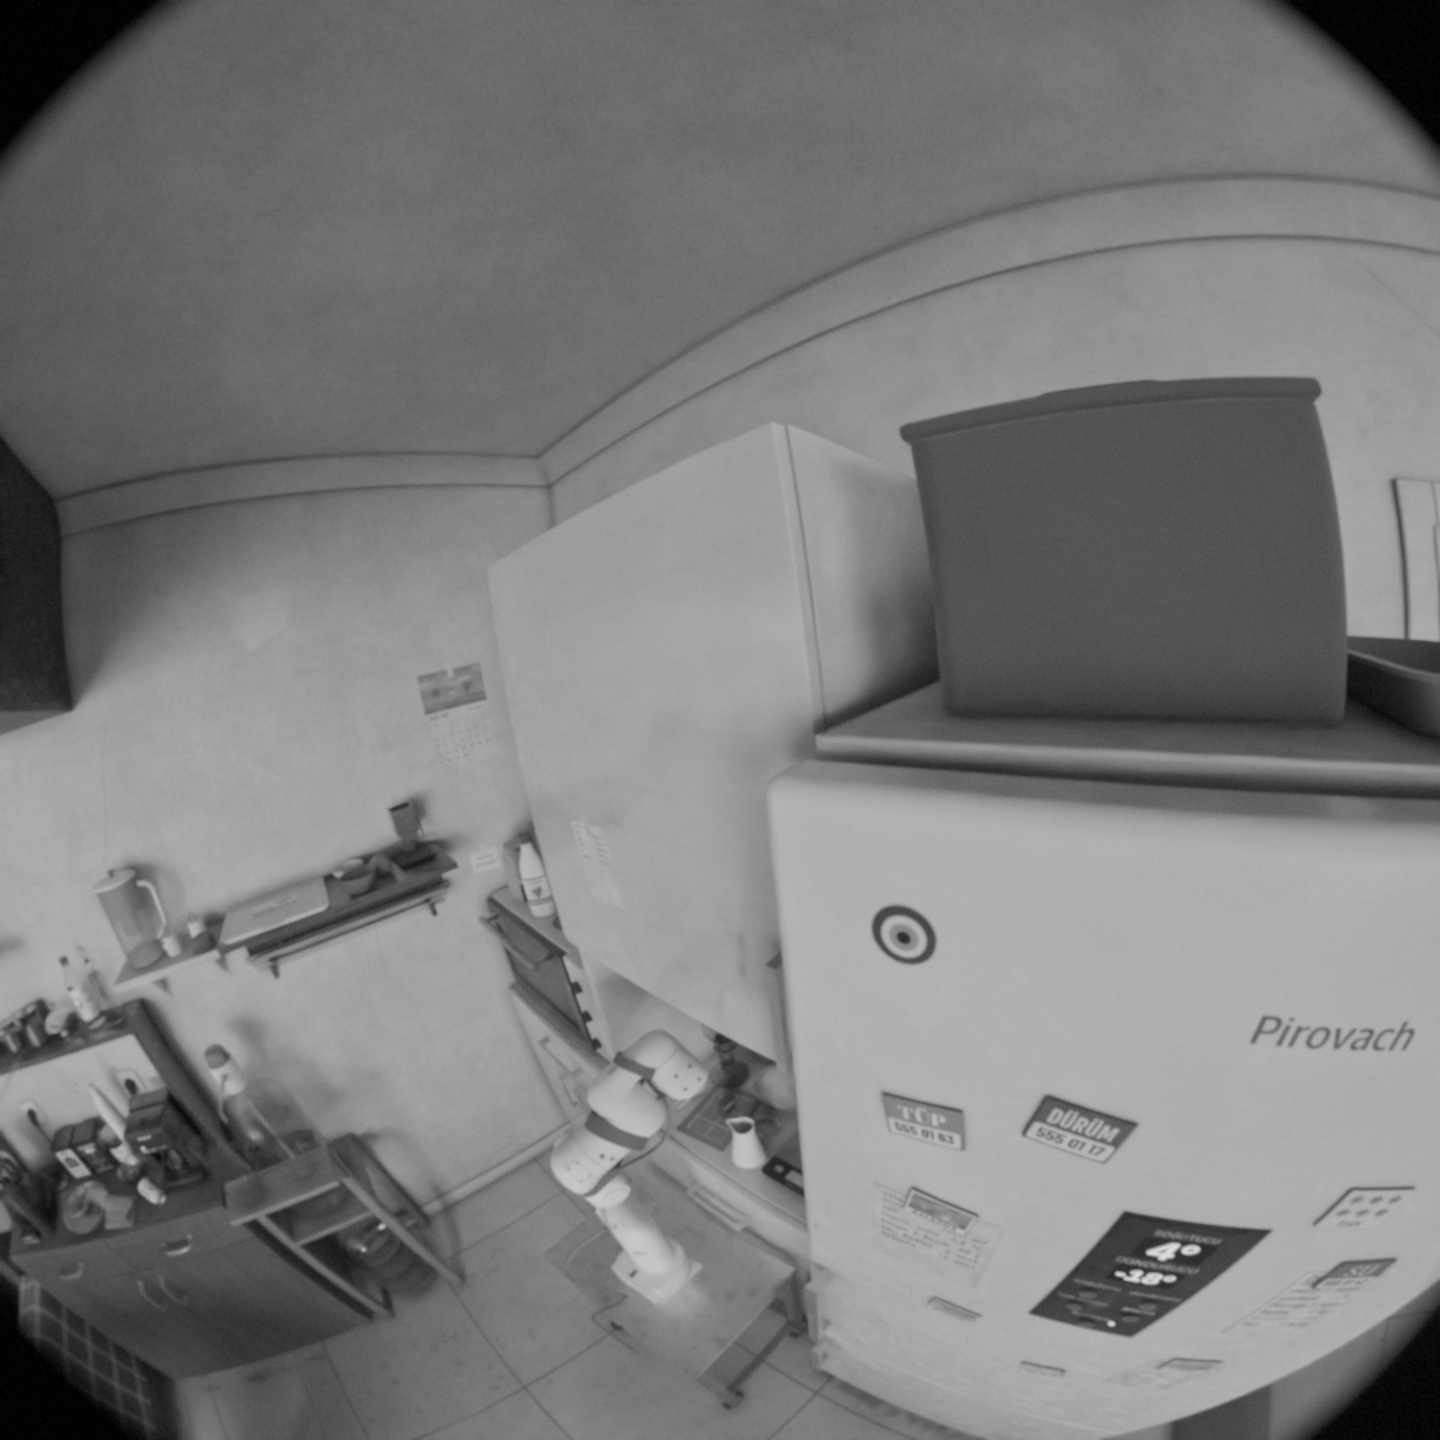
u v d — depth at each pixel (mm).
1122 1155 168
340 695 1175
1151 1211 149
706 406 1089
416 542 1302
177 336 345
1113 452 224
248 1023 902
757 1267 684
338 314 526
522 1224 1218
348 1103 1083
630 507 502
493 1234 1154
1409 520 234
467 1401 457
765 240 609
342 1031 1118
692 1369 444
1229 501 183
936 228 548
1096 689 271
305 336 538
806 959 306
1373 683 156
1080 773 232
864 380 824
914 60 206
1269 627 184
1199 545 205
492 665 1520
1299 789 146
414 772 1346
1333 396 274
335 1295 582
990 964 219
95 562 595
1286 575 169
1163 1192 146
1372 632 336
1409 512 230
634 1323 551
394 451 1141
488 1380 556
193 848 853
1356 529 320
